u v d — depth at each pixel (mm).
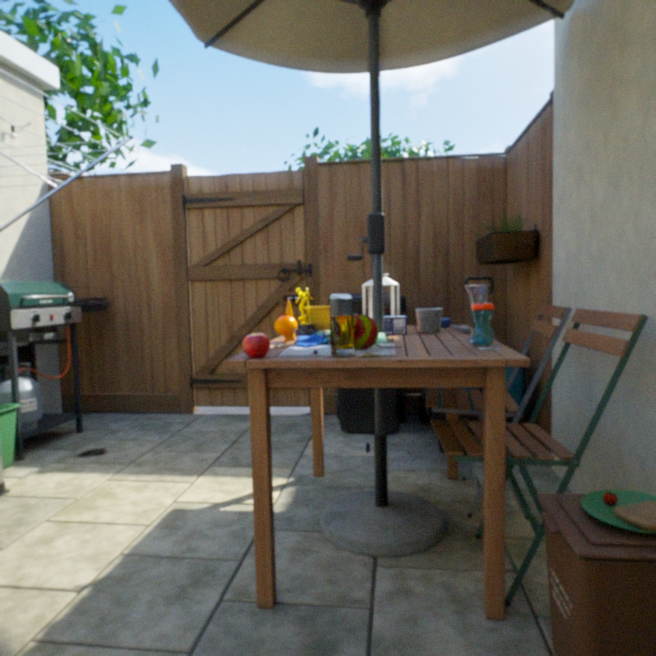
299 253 3747
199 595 1566
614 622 1035
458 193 3561
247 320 3806
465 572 1657
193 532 1980
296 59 2476
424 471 2577
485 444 1393
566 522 1154
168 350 3901
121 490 2419
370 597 1538
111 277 3921
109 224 3892
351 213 3657
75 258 3946
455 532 1930
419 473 2552
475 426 1754
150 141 10460
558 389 2454
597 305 1964
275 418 3715
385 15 2351
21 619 1464
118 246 3892
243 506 2210
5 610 1507
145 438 3279
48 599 1559
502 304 3578
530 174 2925
